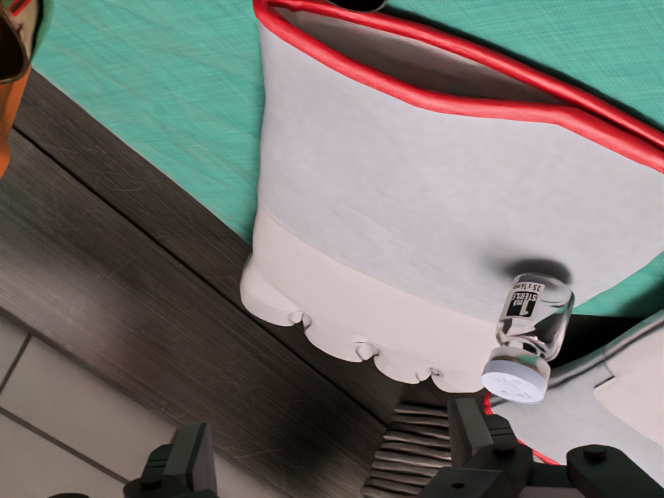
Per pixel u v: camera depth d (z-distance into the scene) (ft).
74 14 1.738
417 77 1.460
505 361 1.523
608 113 1.369
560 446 2.268
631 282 1.806
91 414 2.531
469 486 0.693
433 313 1.876
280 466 2.928
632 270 1.600
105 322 2.483
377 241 1.700
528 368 1.515
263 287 2.123
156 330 2.594
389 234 1.682
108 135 2.135
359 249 1.757
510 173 1.484
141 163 2.196
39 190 2.339
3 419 2.359
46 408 2.439
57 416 2.462
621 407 1.973
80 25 1.763
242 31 1.587
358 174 1.566
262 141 1.657
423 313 1.888
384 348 2.142
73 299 2.416
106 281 2.480
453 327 1.904
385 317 1.958
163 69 1.787
